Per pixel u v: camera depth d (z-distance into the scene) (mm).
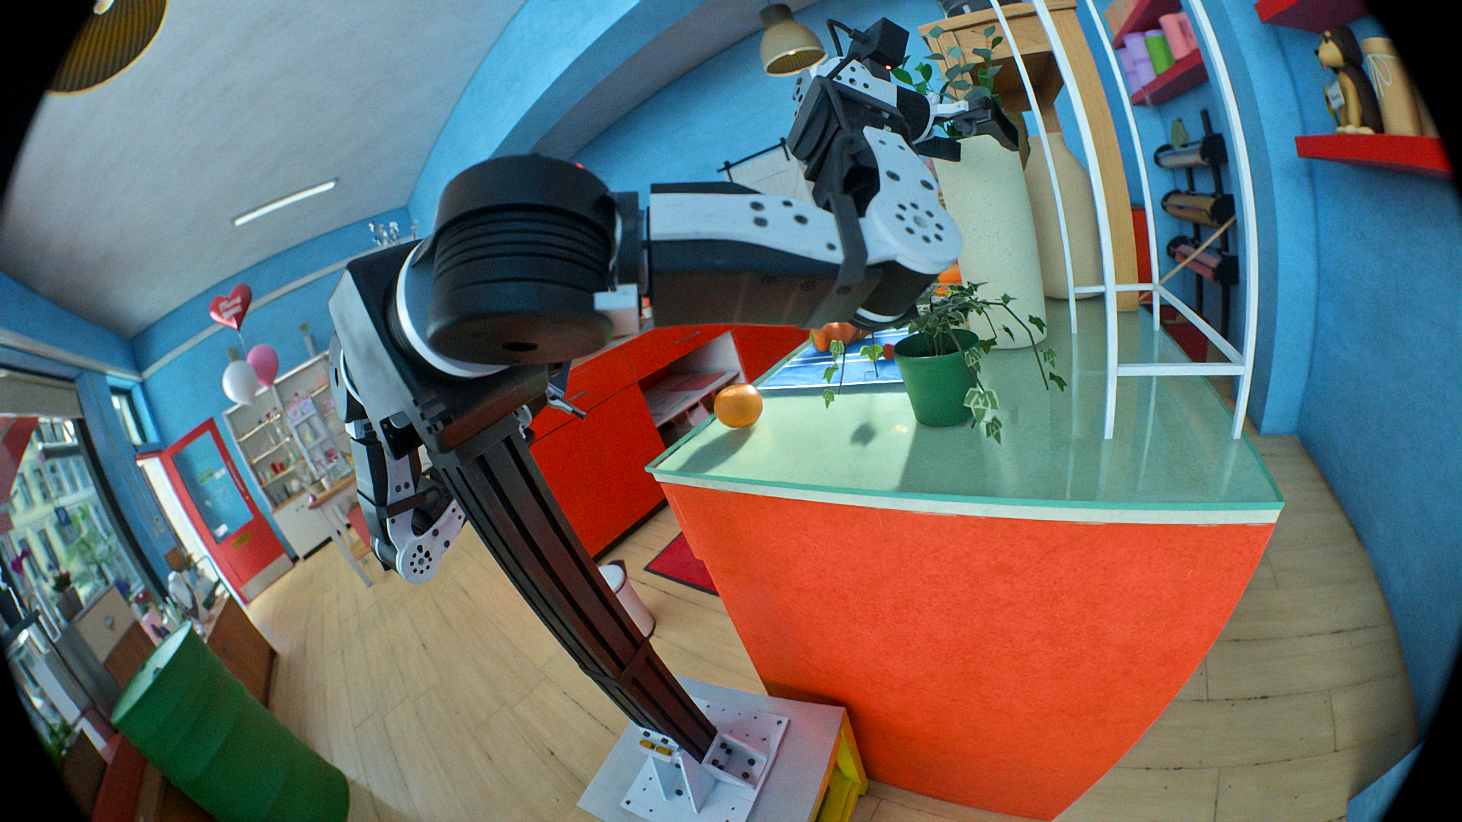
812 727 550
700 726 501
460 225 160
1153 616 229
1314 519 504
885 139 235
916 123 318
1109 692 284
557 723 1130
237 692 593
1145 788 392
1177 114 1288
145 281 1237
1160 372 227
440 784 893
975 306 337
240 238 2242
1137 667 253
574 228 182
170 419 2058
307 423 2554
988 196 425
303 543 3321
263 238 2611
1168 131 1521
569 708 1185
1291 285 630
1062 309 603
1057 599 288
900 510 348
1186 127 1249
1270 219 622
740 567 539
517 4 1884
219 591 2365
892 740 581
